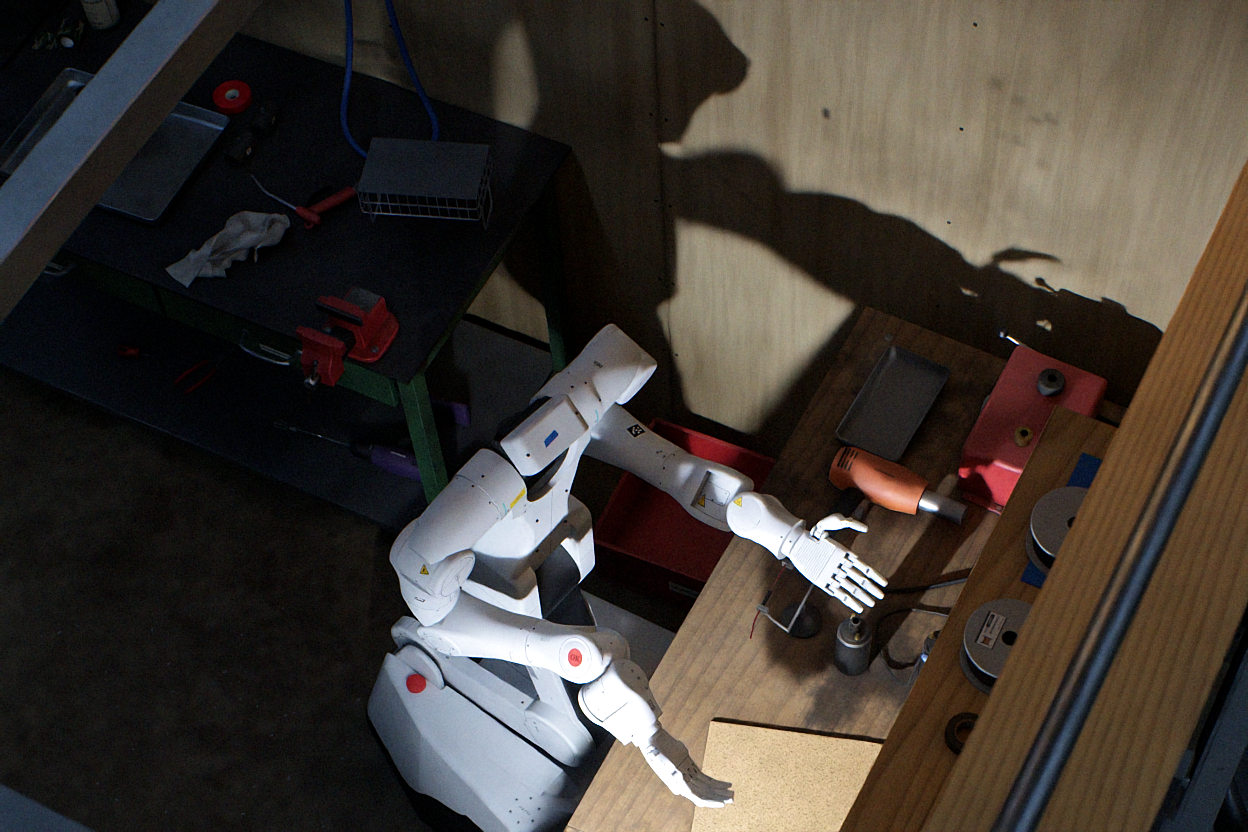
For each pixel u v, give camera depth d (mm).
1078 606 1617
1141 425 1688
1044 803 1319
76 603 4567
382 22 3859
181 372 4594
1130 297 3583
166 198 3900
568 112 3855
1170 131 3184
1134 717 1577
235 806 4356
